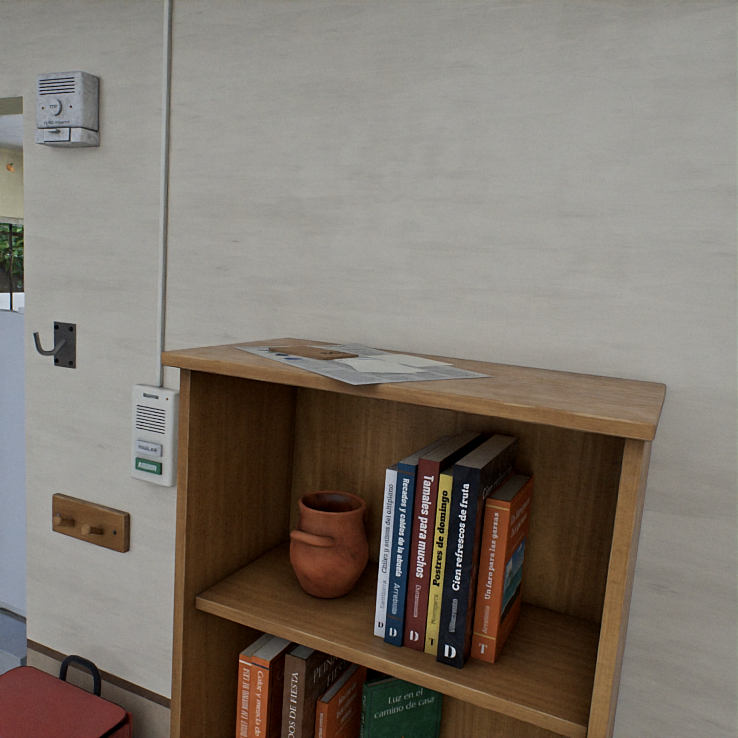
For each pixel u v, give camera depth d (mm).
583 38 869
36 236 1342
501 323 954
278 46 1062
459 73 943
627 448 636
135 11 1177
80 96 1195
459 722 1036
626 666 928
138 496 1295
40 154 1313
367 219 1027
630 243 870
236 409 956
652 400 722
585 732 705
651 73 839
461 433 940
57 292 1332
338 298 1062
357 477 1069
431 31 954
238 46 1094
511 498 804
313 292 1081
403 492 806
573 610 941
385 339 1035
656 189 850
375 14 987
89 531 1283
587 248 893
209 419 903
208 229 1158
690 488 869
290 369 763
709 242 831
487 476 789
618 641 660
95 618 1383
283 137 1075
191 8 1126
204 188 1152
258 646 969
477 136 941
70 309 1322
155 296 1224
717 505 858
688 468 868
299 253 1085
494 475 821
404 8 967
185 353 833
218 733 1019
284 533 1123
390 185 1005
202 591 937
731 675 871
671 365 864
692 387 856
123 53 1198
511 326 948
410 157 987
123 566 1332
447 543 783
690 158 830
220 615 905
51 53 1273
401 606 824
